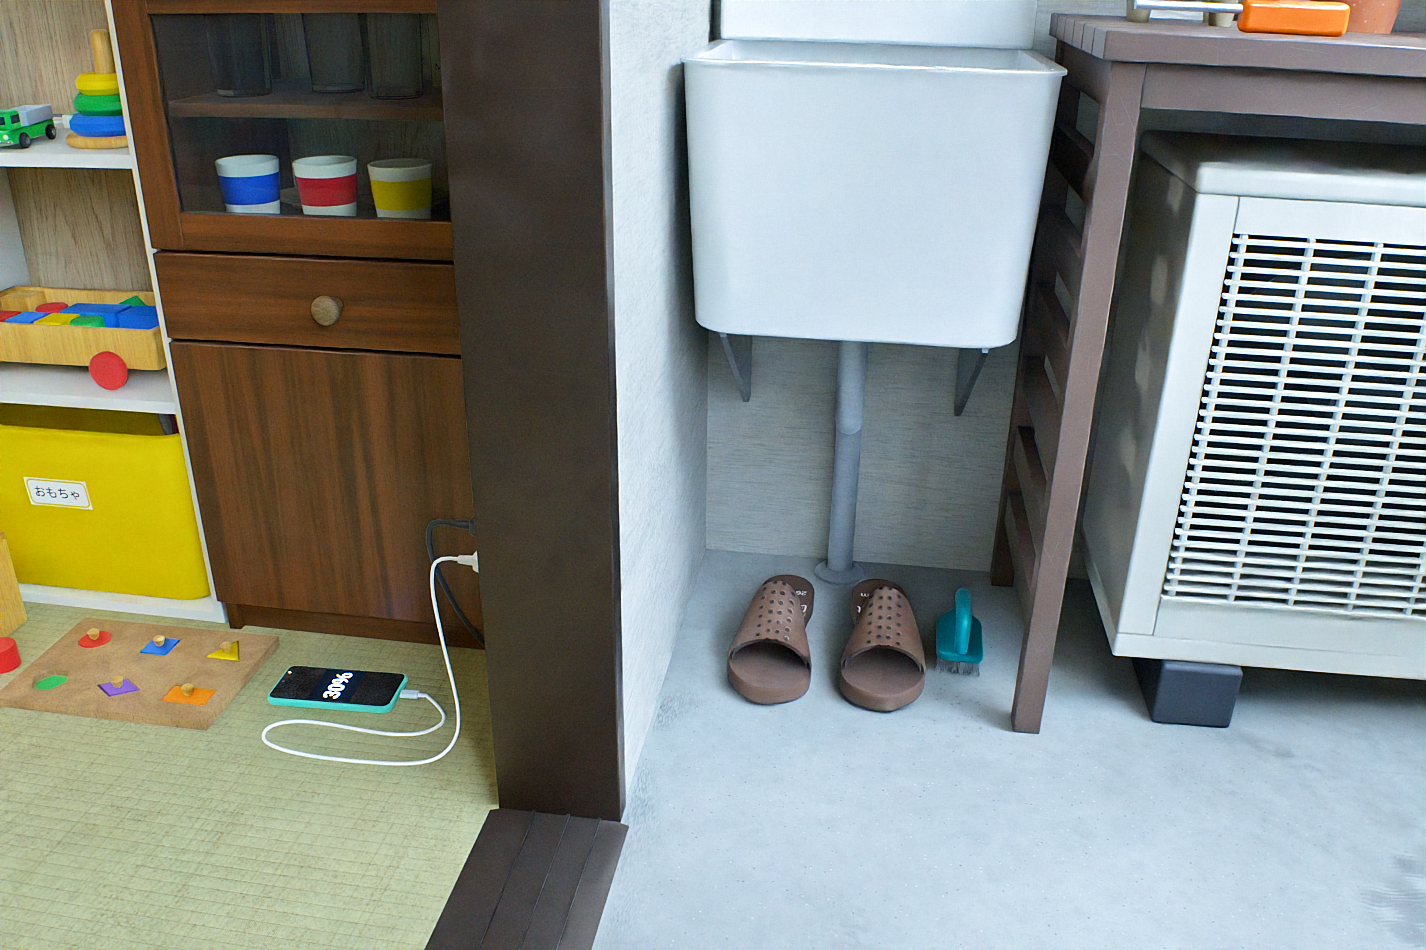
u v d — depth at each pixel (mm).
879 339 1154
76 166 1224
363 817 1132
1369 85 957
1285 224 1058
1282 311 1089
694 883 1061
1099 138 1014
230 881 1047
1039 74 1018
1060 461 1136
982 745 1255
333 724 1264
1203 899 1045
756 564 1623
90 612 1471
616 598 1032
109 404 1345
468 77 850
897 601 1382
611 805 1122
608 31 843
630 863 1083
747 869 1078
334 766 1203
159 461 1373
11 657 1341
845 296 1138
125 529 1430
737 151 1089
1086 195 1094
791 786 1189
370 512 1320
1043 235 1358
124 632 1408
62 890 1028
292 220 1185
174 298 1242
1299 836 1122
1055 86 1038
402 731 1261
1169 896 1049
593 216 881
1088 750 1248
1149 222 1242
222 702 1282
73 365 1447
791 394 1546
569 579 1020
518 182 878
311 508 1329
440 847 1097
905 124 1055
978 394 1508
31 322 1386
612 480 978
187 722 1250
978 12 1271
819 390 1538
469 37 838
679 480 1369
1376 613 1202
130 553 1447
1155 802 1169
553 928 1002
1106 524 1355
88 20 1434
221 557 1377
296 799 1154
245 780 1178
